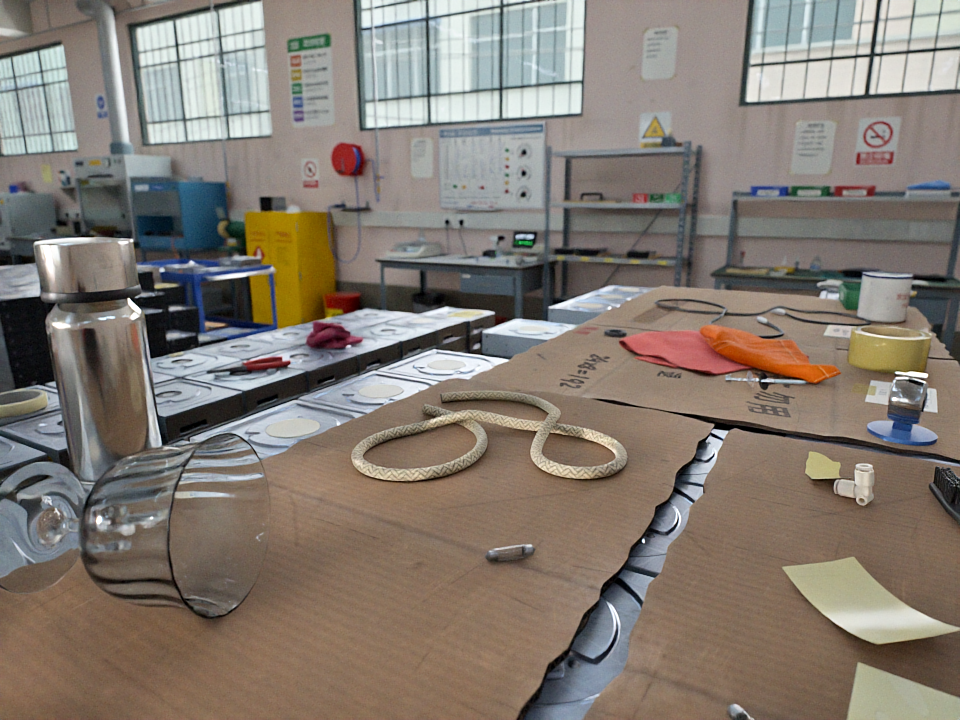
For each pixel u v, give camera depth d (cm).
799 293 387.1
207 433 64.8
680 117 398.8
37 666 30.8
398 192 517.5
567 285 461.8
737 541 42.3
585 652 33.5
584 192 440.3
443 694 29.1
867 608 35.2
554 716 29.3
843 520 45.1
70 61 696.6
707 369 86.0
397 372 87.6
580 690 31.2
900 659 31.3
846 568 38.2
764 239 390.2
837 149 360.9
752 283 349.9
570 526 44.2
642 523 44.6
